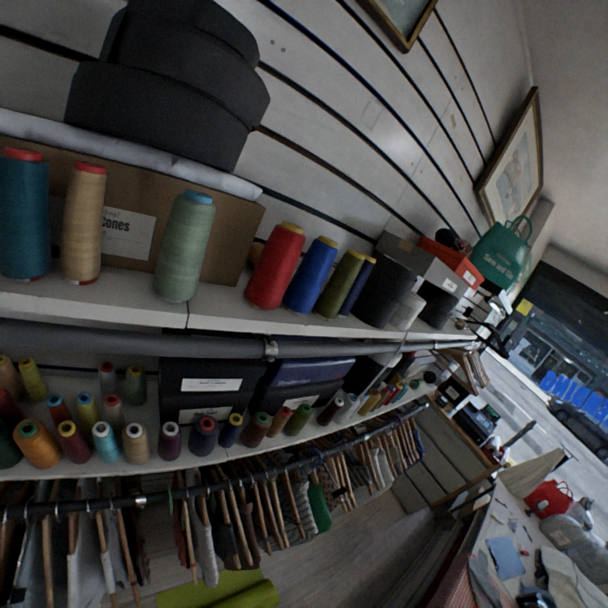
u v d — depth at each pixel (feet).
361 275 1.134
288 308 1.019
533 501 3.388
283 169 1.236
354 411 2.265
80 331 0.521
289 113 1.039
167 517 3.090
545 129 1.996
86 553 0.869
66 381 1.182
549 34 0.927
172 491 1.229
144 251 0.713
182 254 0.609
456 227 2.446
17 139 0.310
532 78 1.460
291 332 0.970
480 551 2.241
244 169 1.138
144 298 0.638
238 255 0.913
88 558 0.869
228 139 0.587
